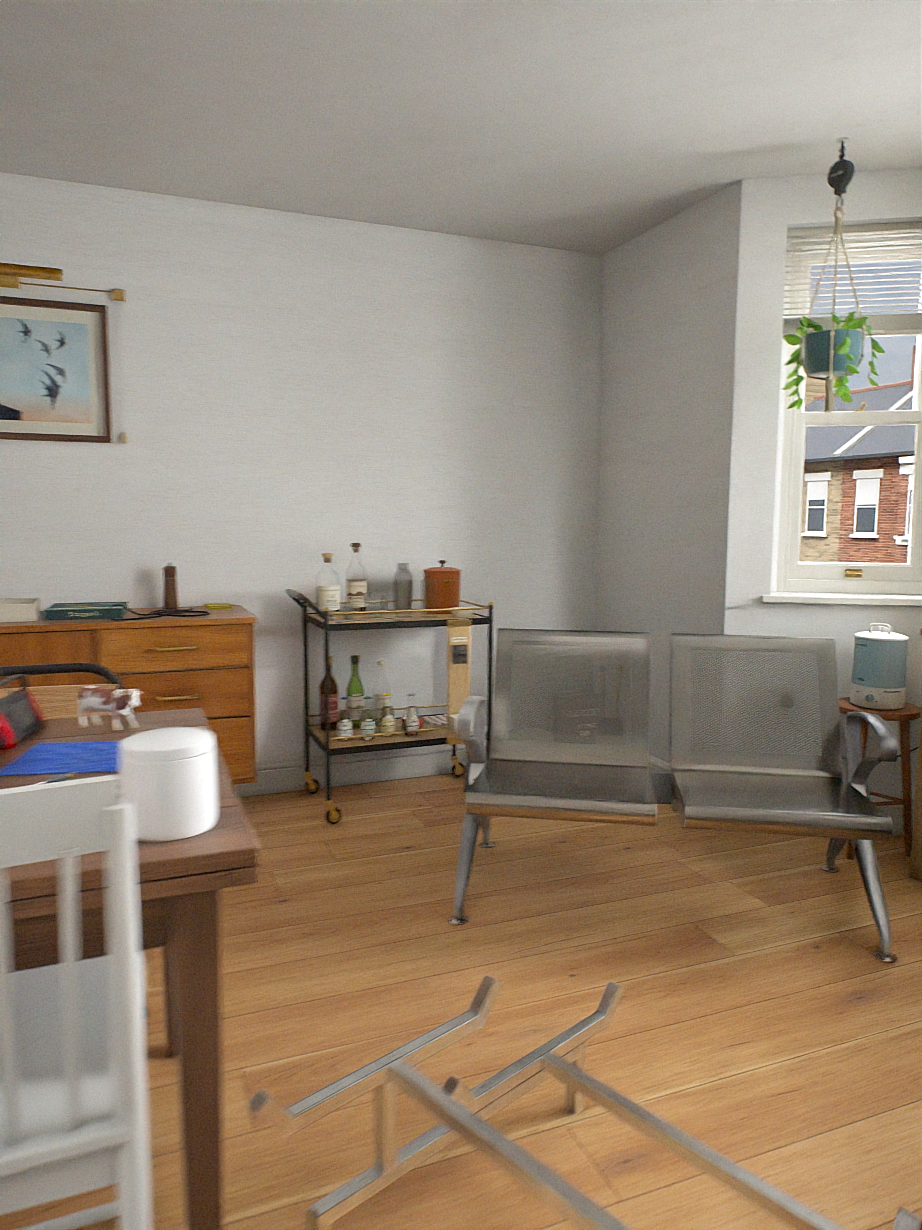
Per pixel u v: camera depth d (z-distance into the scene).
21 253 3.048
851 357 2.633
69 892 0.896
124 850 0.910
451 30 2.111
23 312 3.062
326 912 2.499
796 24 2.077
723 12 2.030
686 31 2.110
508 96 2.440
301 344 3.444
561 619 4.020
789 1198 1.243
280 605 3.522
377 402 3.585
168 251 3.226
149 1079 1.754
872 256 3.038
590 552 4.041
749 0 1.982
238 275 3.328
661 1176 1.503
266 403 3.417
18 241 3.041
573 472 3.963
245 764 3.087
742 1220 1.410
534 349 3.826
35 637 2.793
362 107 2.510
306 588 3.555
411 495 3.683
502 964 2.214
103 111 2.545
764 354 3.074
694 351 3.311
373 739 3.334
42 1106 1.014
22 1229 1.134
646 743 2.684
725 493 3.171
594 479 4.008
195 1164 1.134
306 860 2.877
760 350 3.075
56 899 0.993
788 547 3.249
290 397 3.450
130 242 3.175
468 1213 1.421
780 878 2.755
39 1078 1.064
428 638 3.780
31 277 2.941
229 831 1.129
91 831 0.896
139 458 3.263
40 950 1.048
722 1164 1.308
